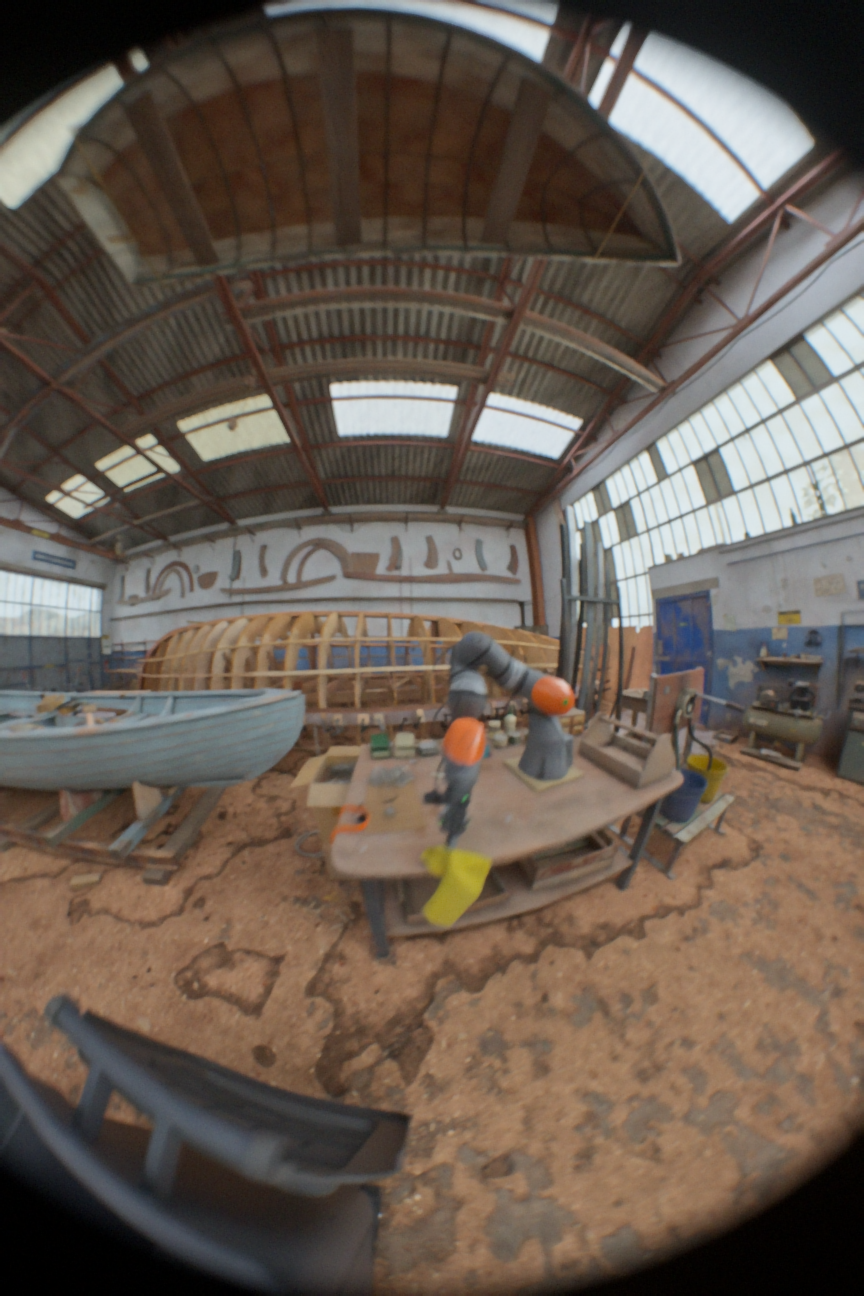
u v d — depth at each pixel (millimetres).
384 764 1091
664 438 2063
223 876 804
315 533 5994
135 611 5439
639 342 1247
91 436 1642
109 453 2196
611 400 2373
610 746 984
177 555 5578
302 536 5964
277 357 1928
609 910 557
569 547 1764
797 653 825
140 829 720
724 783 968
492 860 485
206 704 1647
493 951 535
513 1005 303
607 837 738
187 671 2748
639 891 581
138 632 5474
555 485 4755
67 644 3529
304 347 1955
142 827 740
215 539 5601
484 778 917
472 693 723
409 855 525
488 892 700
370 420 3545
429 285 1246
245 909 653
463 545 6339
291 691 1547
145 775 869
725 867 431
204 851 922
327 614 3549
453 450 4360
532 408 3105
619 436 2583
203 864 829
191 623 5326
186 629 3236
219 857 916
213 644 2982
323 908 760
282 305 983
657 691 915
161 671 2812
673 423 1728
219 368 1857
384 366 2031
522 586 6506
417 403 3249
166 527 5082
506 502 6042
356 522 6083
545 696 805
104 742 653
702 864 529
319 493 4981
